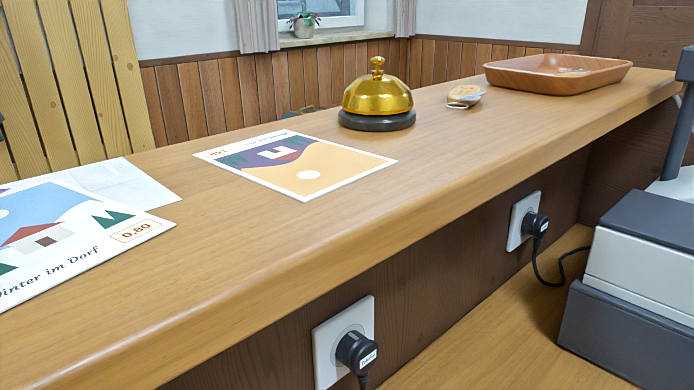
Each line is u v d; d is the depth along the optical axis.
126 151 1.843
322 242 0.253
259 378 0.408
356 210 0.289
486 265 0.687
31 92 1.558
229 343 0.220
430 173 0.346
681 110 0.644
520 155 0.392
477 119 0.491
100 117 1.738
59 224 0.272
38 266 0.229
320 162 0.368
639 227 0.514
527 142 0.414
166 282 0.219
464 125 0.470
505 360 0.596
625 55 1.985
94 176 0.349
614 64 0.705
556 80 0.576
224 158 0.381
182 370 0.205
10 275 0.222
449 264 0.602
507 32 2.383
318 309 0.438
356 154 0.386
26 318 0.195
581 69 0.687
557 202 0.830
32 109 1.598
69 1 1.567
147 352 0.190
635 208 0.559
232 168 0.358
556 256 0.829
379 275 0.494
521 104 0.554
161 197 0.310
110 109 1.754
